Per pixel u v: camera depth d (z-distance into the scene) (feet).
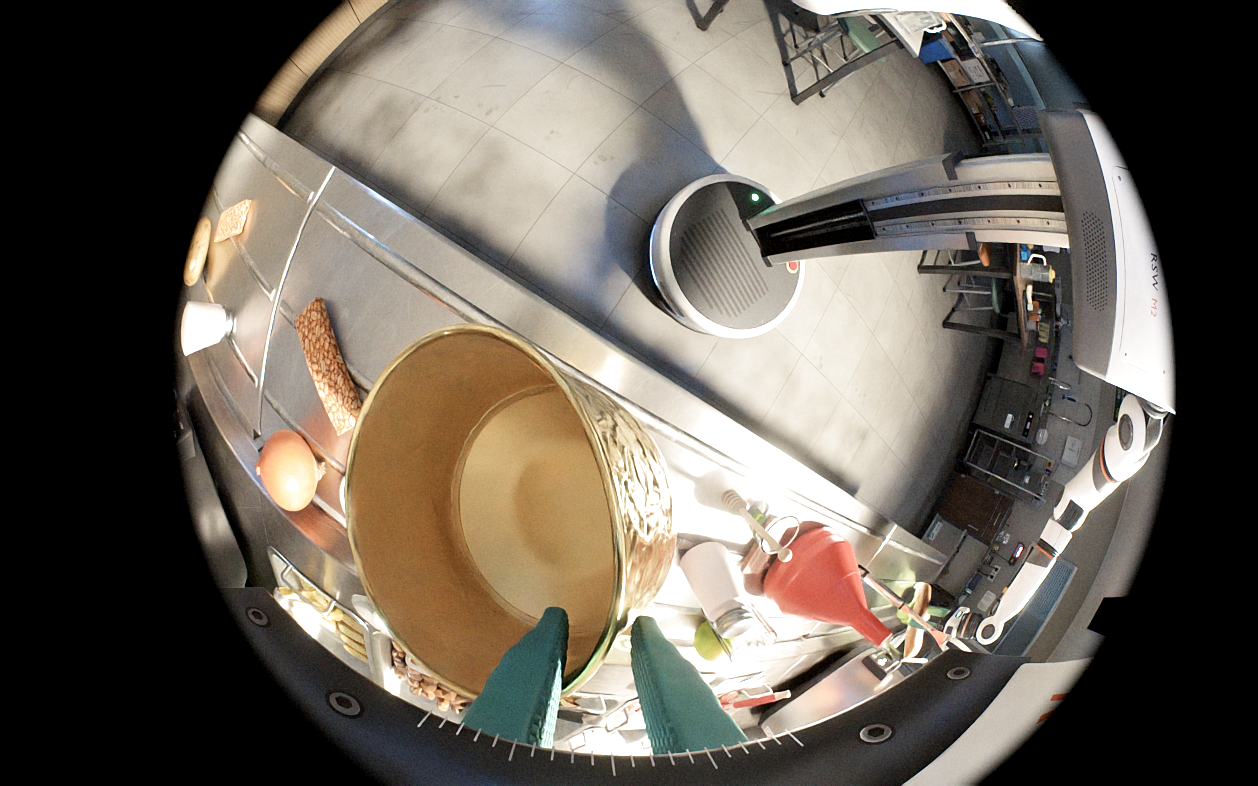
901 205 1.391
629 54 2.660
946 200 1.085
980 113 4.857
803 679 1.736
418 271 0.605
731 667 1.190
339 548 0.520
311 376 0.510
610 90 2.777
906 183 1.220
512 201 2.826
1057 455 4.997
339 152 1.584
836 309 4.577
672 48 2.782
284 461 0.362
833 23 2.788
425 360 0.347
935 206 1.179
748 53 3.092
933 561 2.614
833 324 4.616
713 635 1.085
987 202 0.847
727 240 2.856
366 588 0.220
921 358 5.840
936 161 0.976
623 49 2.607
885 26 1.278
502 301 0.711
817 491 1.251
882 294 4.922
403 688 0.697
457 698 0.773
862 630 0.868
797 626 1.601
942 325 6.010
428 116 2.067
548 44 2.261
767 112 3.465
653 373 0.891
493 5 1.584
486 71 2.130
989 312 7.545
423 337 0.314
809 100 3.607
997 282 4.394
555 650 0.180
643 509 0.325
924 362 5.929
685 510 1.031
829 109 3.758
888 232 1.631
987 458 8.102
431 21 1.245
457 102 2.159
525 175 2.792
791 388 4.579
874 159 4.289
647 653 0.199
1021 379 6.537
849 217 1.934
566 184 2.977
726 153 3.457
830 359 4.742
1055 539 0.682
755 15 2.849
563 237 3.123
